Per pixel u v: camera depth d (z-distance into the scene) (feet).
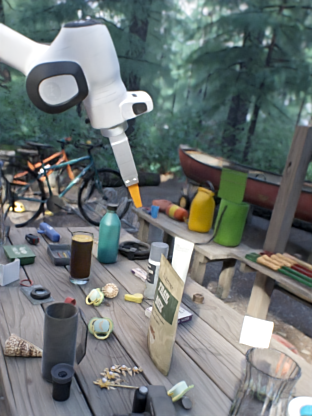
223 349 2.773
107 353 2.554
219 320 3.181
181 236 9.125
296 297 7.477
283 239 7.427
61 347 2.136
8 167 12.474
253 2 32.066
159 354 2.416
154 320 2.485
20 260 3.760
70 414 2.013
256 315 7.949
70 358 2.205
